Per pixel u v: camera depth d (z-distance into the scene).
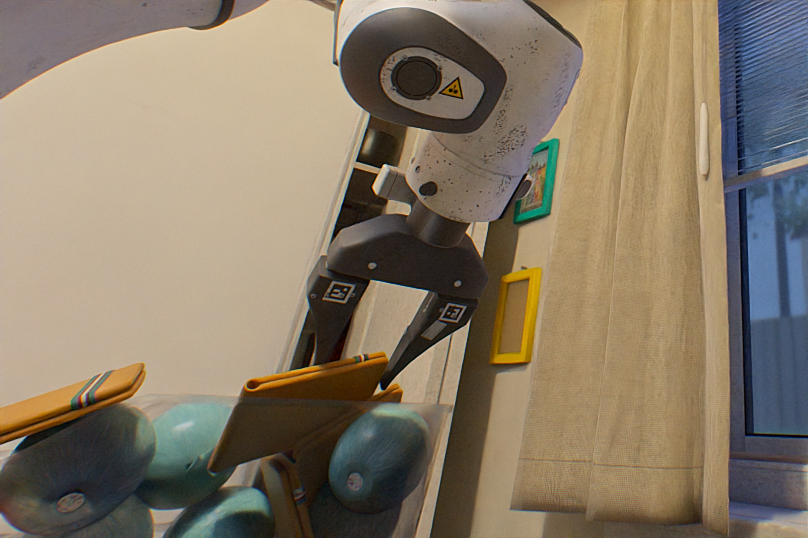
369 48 0.398
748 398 0.984
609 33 1.215
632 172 0.959
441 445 1.006
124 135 0.969
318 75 1.224
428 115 0.422
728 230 1.137
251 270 1.035
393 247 0.484
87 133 0.937
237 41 1.135
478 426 1.195
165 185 0.987
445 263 0.511
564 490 0.817
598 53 1.188
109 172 0.941
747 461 0.884
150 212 0.962
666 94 1.052
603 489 0.751
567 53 0.476
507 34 0.452
